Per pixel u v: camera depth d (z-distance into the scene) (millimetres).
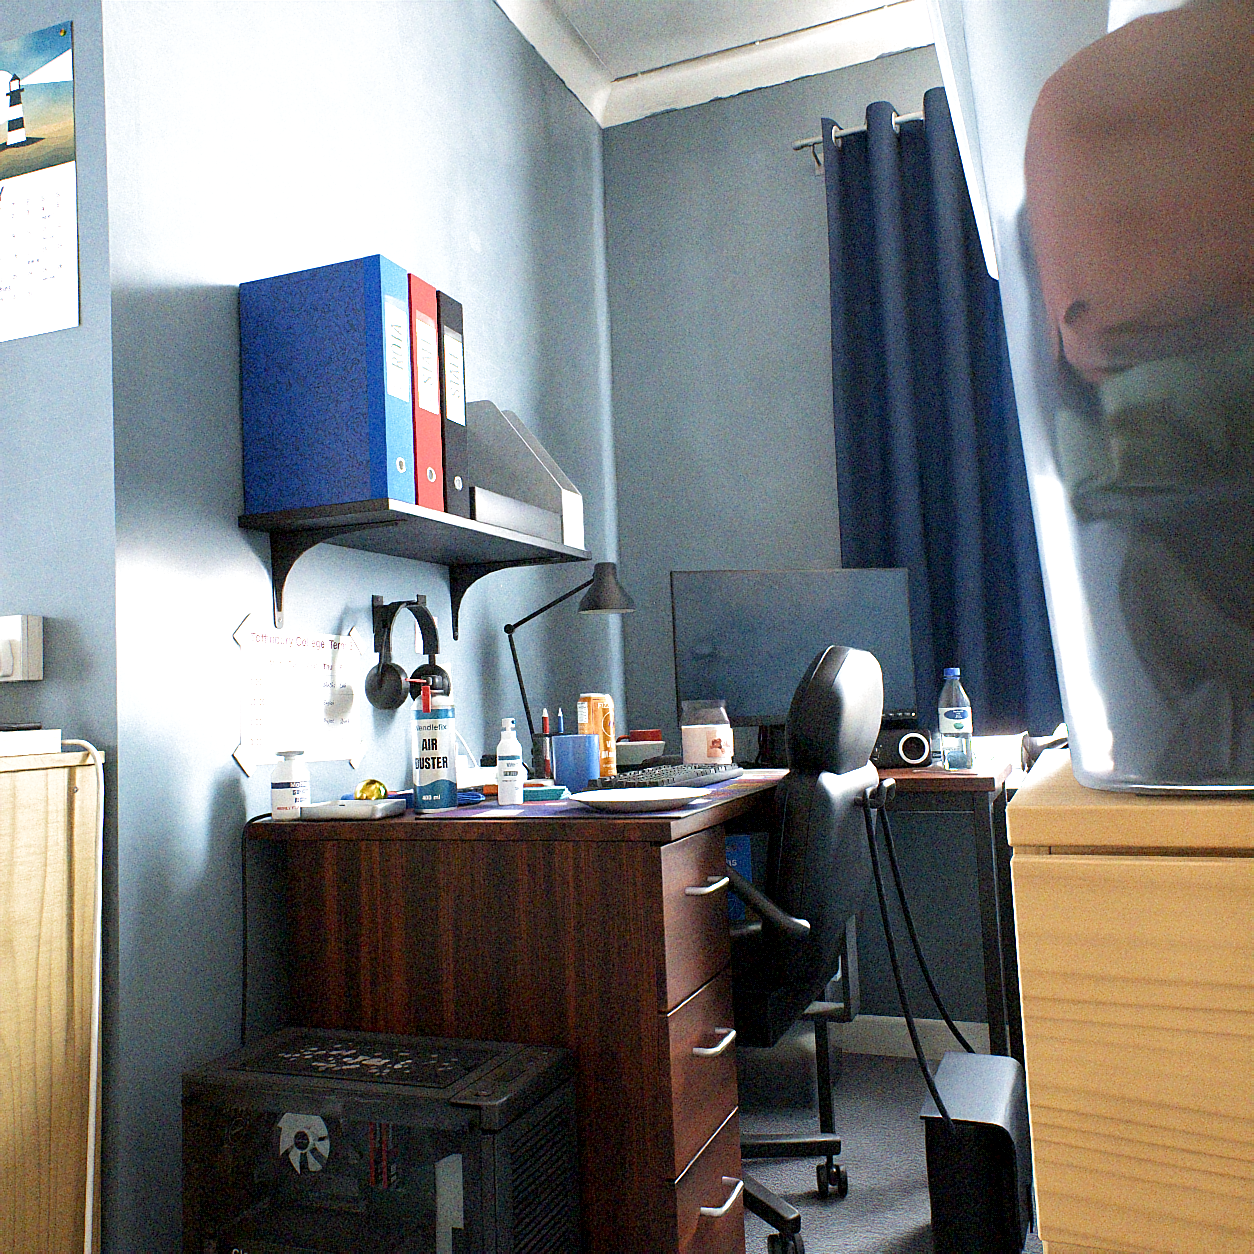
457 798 1727
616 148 3219
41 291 1572
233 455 1725
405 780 2097
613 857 1460
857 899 1966
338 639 1933
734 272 3071
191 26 1710
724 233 3087
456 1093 1293
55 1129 1382
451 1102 1275
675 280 3134
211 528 1671
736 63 3057
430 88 2352
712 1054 1492
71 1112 1403
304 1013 1625
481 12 2589
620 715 3080
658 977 1432
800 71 3022
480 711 2371
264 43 1865
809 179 3005
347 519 1691
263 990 1713
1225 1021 445
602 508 3057
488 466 2263
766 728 2786
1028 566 2614
